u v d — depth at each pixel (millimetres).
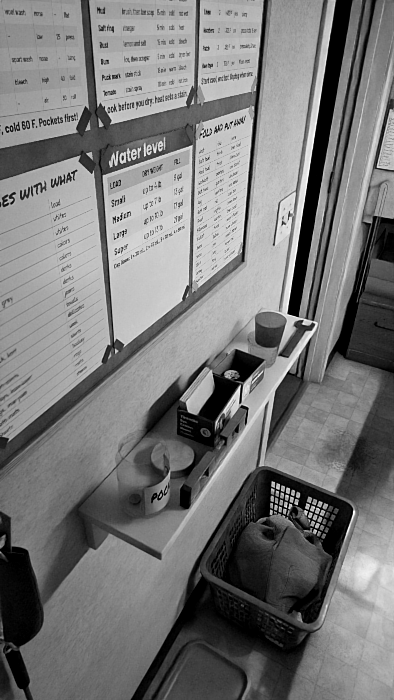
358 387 2640
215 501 1486
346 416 2441
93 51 501
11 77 425
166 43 603
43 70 453
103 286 635
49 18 442
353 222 2158
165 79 623
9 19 408
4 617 573
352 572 1747
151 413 901
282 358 1120
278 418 2412
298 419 2411
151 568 1152
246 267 1121
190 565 1449
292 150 1165
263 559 1548
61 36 460
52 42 453
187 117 696
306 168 1266
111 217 608
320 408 2485
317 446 2261
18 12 413
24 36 425
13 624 567
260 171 1025
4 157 444
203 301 921
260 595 1497
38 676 813
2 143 437
